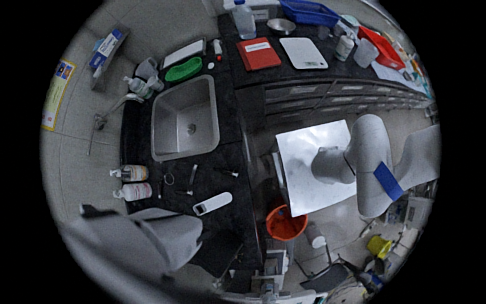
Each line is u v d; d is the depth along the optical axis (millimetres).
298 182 538
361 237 864
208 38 522
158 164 488
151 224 110
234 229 400
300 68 428
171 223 133
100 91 297
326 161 414
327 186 499
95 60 179
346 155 266
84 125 229
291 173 549
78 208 136
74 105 158
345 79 459
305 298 210
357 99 687
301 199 524
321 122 1187
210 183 435
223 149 441
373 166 169
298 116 1005
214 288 710
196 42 496
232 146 436
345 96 654
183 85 508
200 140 648
